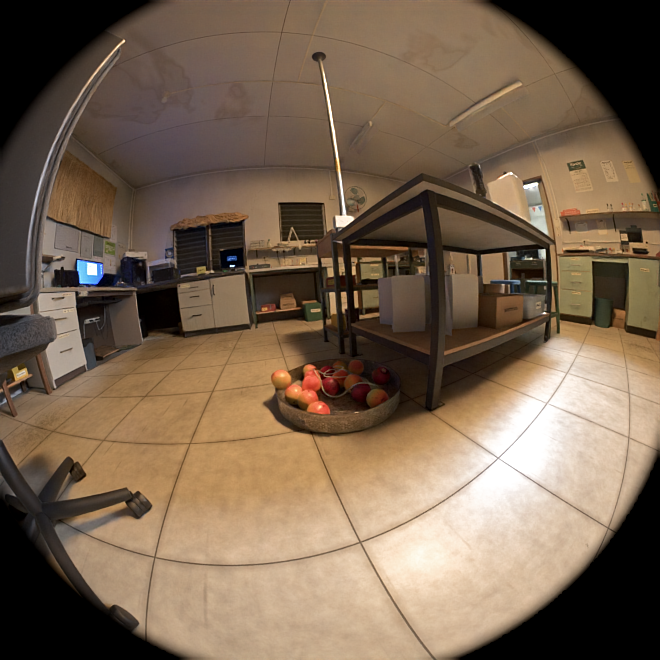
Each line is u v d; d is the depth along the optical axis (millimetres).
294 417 630
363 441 532
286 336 2016
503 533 147
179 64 580
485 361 911
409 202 591
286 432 602
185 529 231
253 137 2081
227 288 2401
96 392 756
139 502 230
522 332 771
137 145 1402
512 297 758
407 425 570
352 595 129
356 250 1345
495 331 719
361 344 1528
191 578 125
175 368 1226
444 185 467
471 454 384
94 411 573
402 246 1268
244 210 2924
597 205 698
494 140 1652
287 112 1689
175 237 2715
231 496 347
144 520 212
